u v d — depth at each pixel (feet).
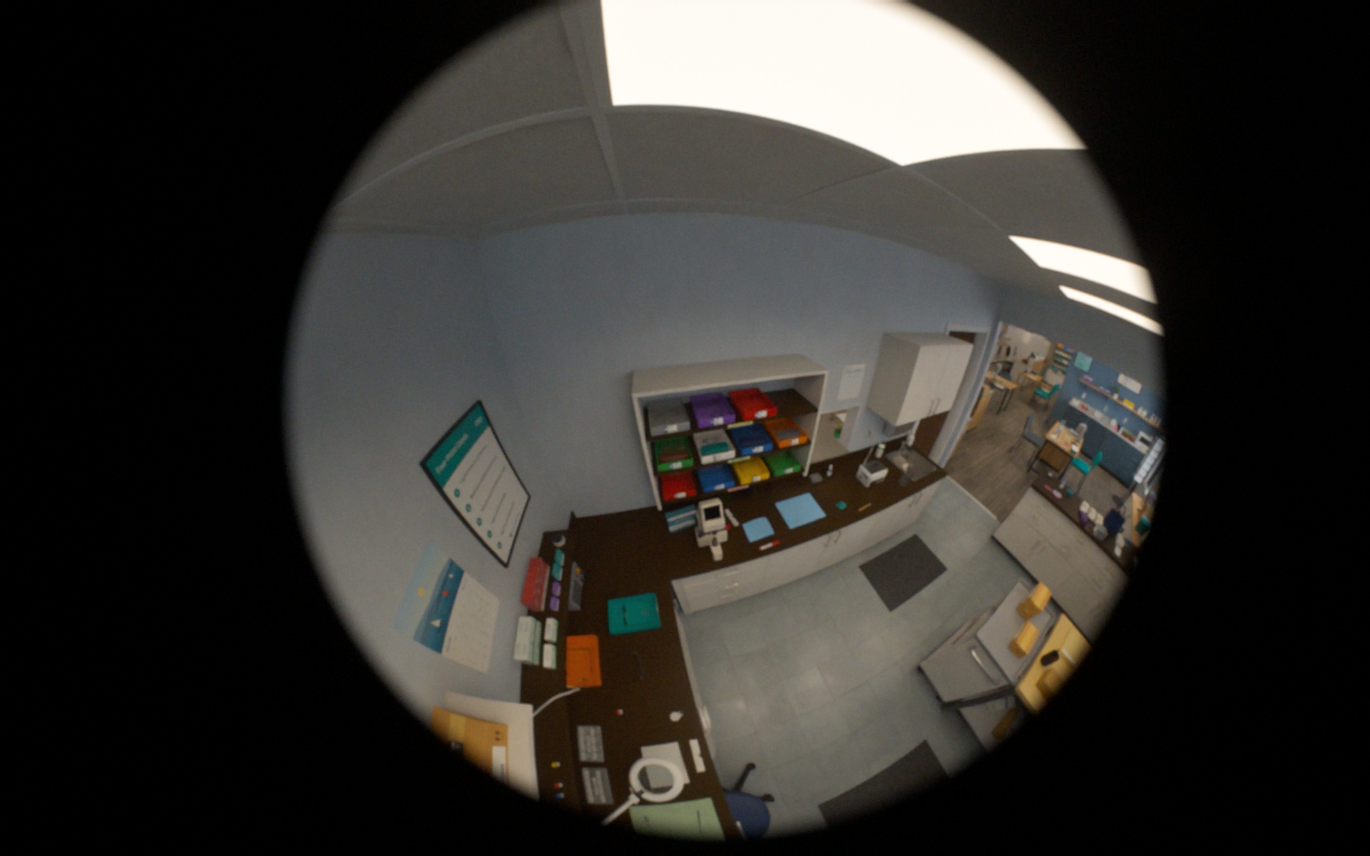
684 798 1.056
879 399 6.001
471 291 2.583
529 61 0.314
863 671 4.137
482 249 2.647
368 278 0.921
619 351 4.082
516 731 0.710
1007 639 2.231
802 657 4.740
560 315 3.526
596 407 4.408
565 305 3.484
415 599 0.994
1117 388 6.611
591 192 1.975
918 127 0.703
